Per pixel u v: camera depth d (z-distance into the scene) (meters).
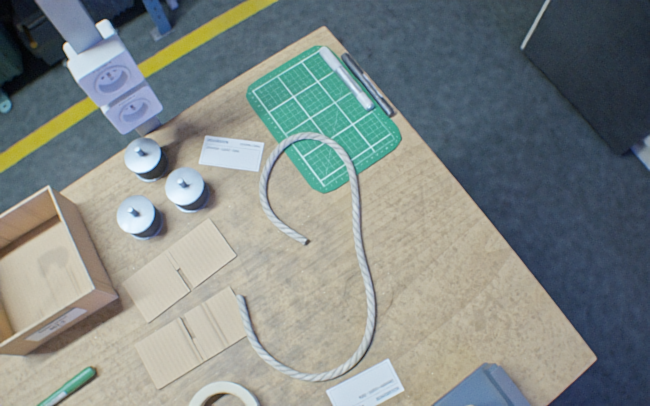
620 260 1.666
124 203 0.746
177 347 0.719
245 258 0.765
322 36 0.892
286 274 0.757
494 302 0.741
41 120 1.851
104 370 0.710
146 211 0.742
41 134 1.832
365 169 0.810
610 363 1.555
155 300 0.741
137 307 0.741
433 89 1.880
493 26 1.975
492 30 1.969
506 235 1.699
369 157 0.813
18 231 0.754
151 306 0.738
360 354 0.708
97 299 0.702
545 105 1.859
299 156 0.814
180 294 0.744
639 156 1.784
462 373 0.709
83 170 1.783
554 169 1.775
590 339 1.582
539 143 1.808
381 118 0.836
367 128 0.830
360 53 1.931
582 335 1.587
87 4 1.794
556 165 1.780
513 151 1.798
